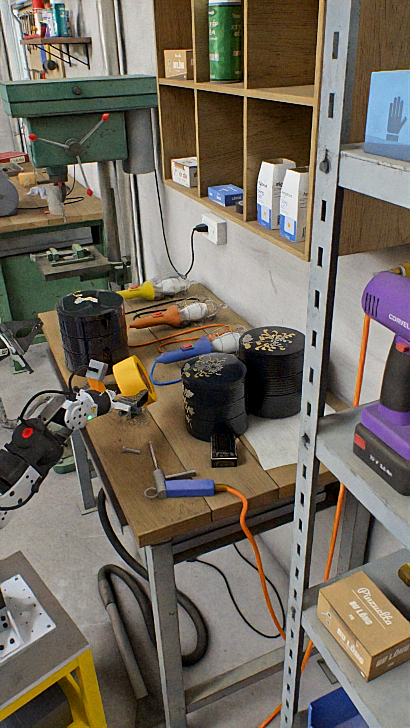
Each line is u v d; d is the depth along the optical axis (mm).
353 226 983
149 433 1319
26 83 1827
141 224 2660
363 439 657
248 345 1319
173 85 1340
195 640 1792
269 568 2027
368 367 1290
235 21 1128
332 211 579
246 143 1086
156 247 2530
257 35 1004
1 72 5407
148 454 1253
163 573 1169
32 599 1369
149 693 1651
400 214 1013
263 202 1107
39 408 2958
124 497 1137
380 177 507
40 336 3259
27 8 4010
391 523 613
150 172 2169
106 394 1130
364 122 900
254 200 1147
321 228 604
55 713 1381
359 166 530
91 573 2030
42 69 3907
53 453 1037
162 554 1142
